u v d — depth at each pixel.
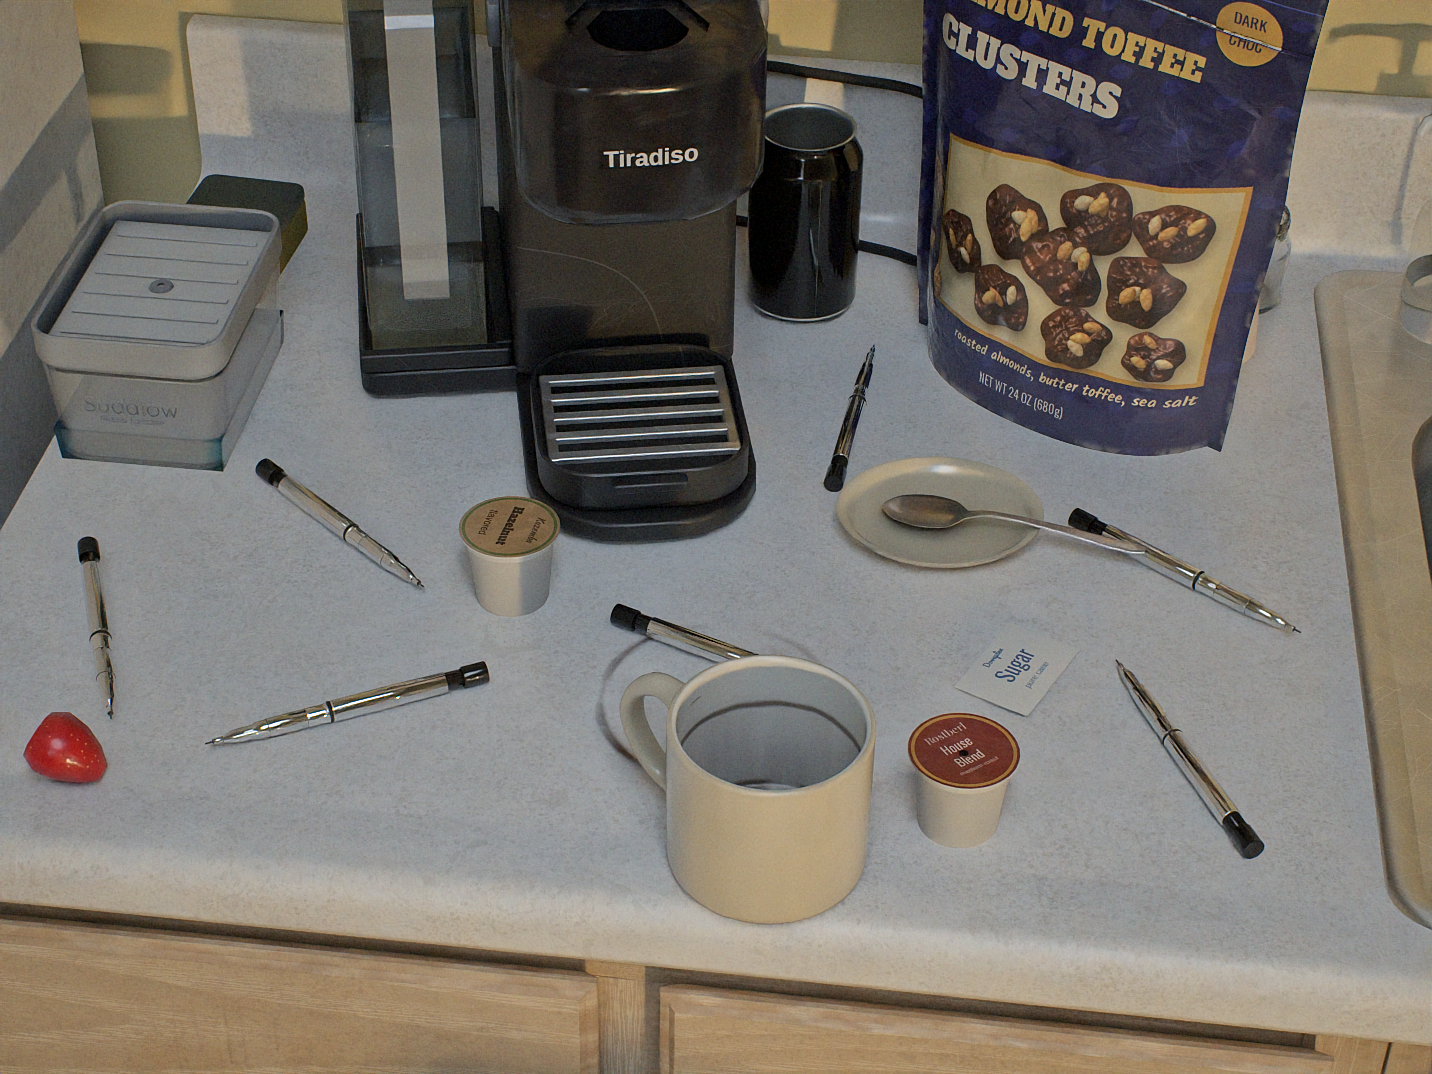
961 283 1.426
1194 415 1.400
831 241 1.475
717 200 1.221
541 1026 1.190
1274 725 1.237
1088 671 1.267
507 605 1.289
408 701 1.237
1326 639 1.289
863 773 1.096
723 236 1.391
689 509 1.339
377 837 1.167
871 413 1.442
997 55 1.362
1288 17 1.257
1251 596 1.316
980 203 1.397
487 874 1.149
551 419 1.362
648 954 1.145
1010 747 1.157
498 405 1.443
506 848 1.162
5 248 1.481
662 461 1.365
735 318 1.518
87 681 1.251
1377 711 1.239
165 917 1.177
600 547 1.341
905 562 1.319
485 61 1.573
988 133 1.379
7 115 1.467
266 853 1.158
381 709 1.234
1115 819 1.184
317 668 1.261
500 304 1.464
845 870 1.122
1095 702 1.249
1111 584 1.322
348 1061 1.222
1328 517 1.370
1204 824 1.182
